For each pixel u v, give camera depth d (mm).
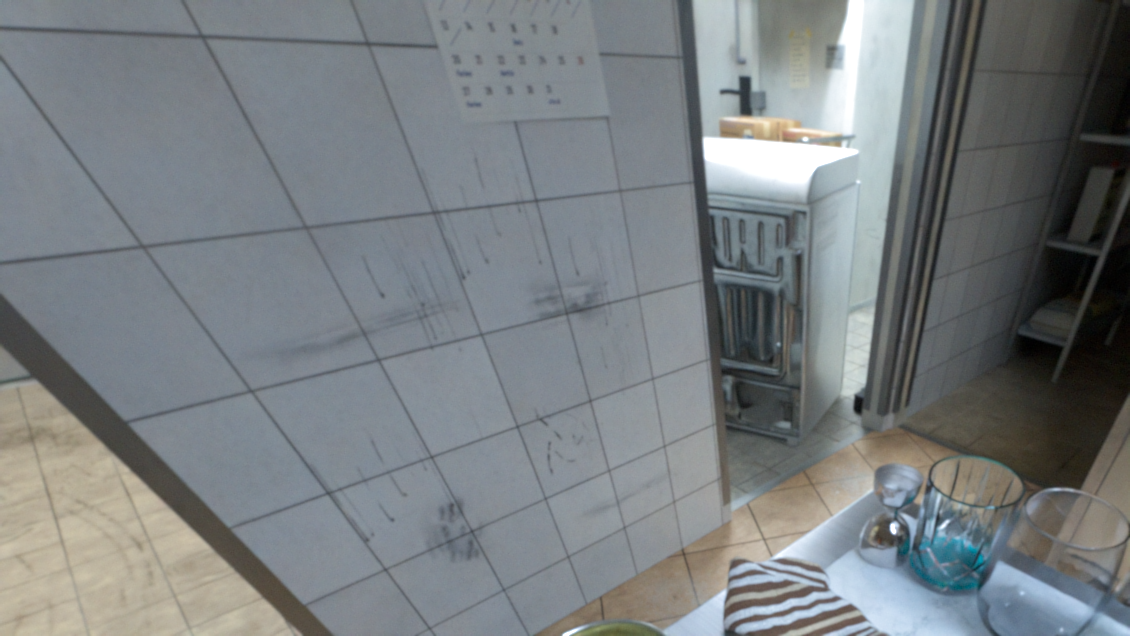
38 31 598
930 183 1858
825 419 2592
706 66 3221
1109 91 2459
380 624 1225
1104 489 1417
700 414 1619
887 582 482
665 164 1171
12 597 1614
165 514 1915
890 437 2489
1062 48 2025
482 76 881
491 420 1175
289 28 720
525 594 1481
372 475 1061
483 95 893
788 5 2811
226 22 682
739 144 2049
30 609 1583
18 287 670
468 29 842
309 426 950
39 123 626
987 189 2135
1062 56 2051
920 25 1590
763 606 429
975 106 1827
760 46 3019
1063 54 2049
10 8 581
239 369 849
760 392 2273
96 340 734
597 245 1152
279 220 800
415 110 847
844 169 1928
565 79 963
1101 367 3169
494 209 987
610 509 1550
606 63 999
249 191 766
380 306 937
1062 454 2432
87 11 613
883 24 2738
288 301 851
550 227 1069
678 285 1344
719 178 1781
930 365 2534
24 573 1686
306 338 888
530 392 1207
